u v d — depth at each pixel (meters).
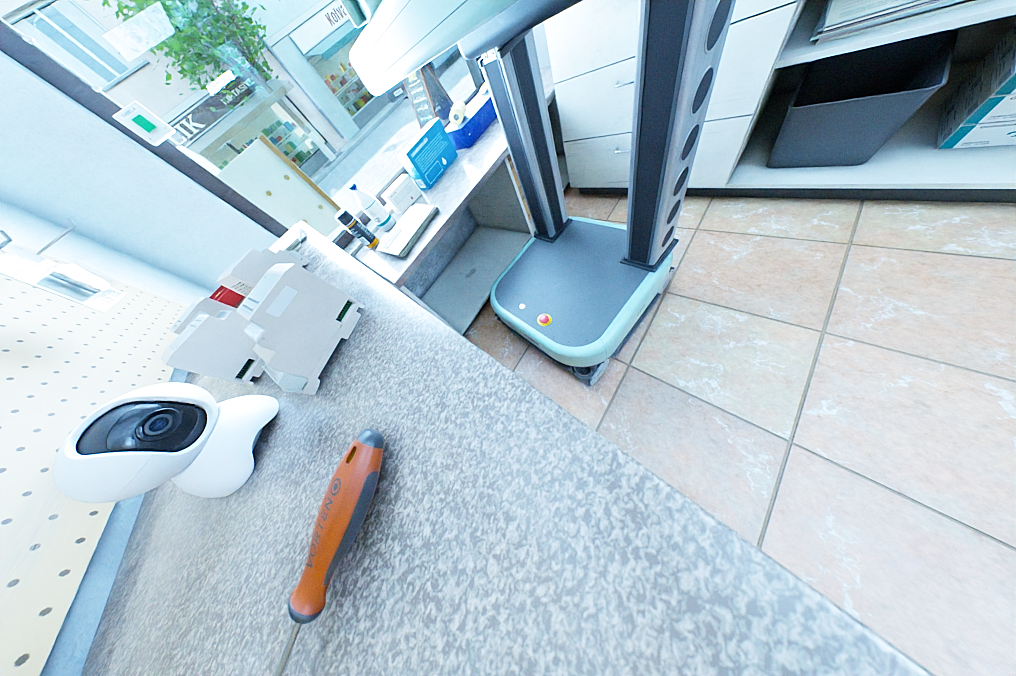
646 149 0.470
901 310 0.588
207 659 0.130
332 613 0.113
